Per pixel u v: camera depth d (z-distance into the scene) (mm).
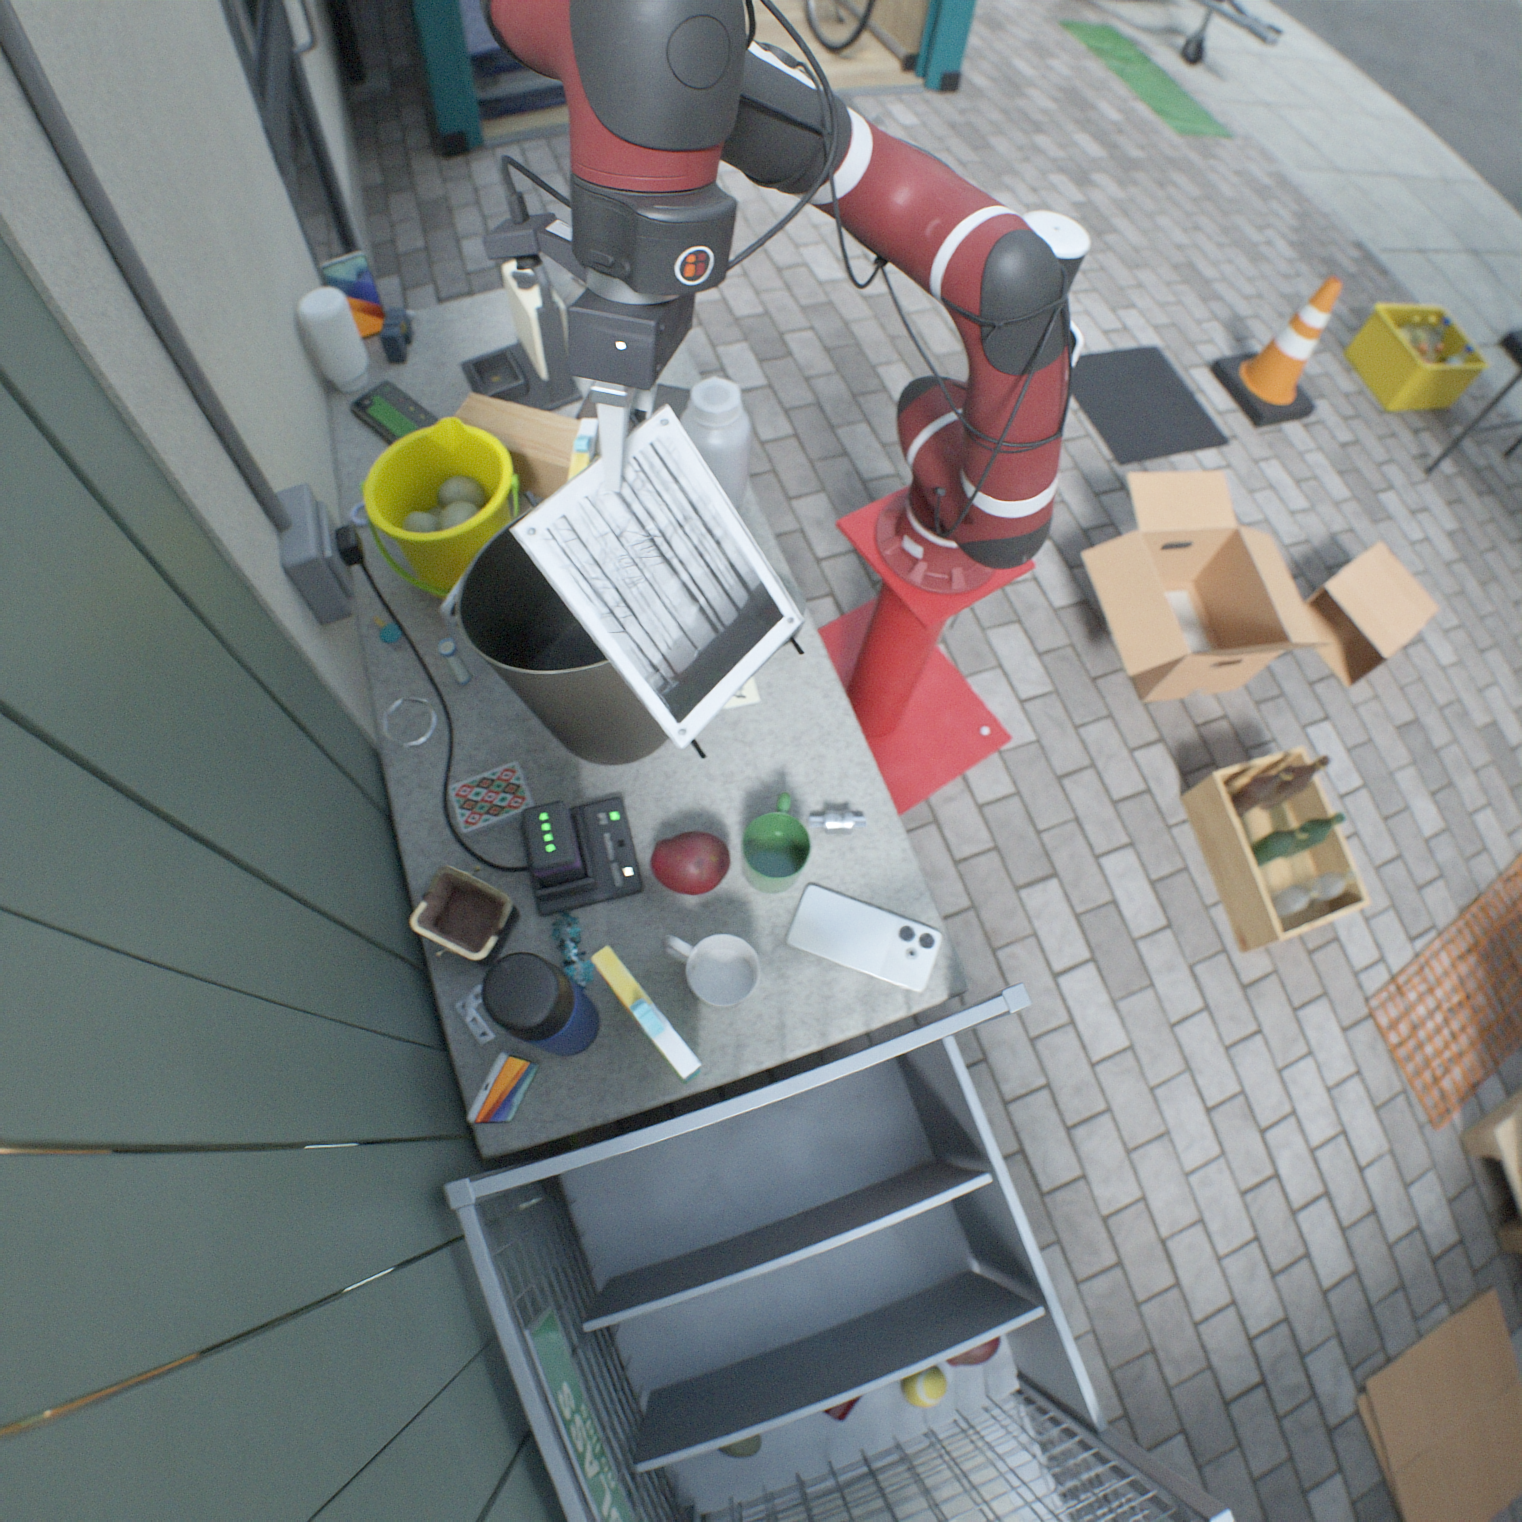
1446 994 1832
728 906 1025
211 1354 322
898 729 2000
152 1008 391
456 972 973
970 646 2111
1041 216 870
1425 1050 1786
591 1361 923
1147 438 2436
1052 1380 1000
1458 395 2617
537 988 719
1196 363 2604
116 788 431
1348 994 1831
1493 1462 1377
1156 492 1984
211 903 507
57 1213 267
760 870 1037
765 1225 1225
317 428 1175
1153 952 1849
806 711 1126
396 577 1167
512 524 857
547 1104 925
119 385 510
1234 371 2523
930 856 1904
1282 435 2513
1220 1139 1696
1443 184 3492
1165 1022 1788
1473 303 3028
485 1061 937
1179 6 4017
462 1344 628
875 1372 921
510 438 1158
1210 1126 1706
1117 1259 1594
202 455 662
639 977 986
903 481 2298
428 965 975
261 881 602
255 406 861
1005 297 655
